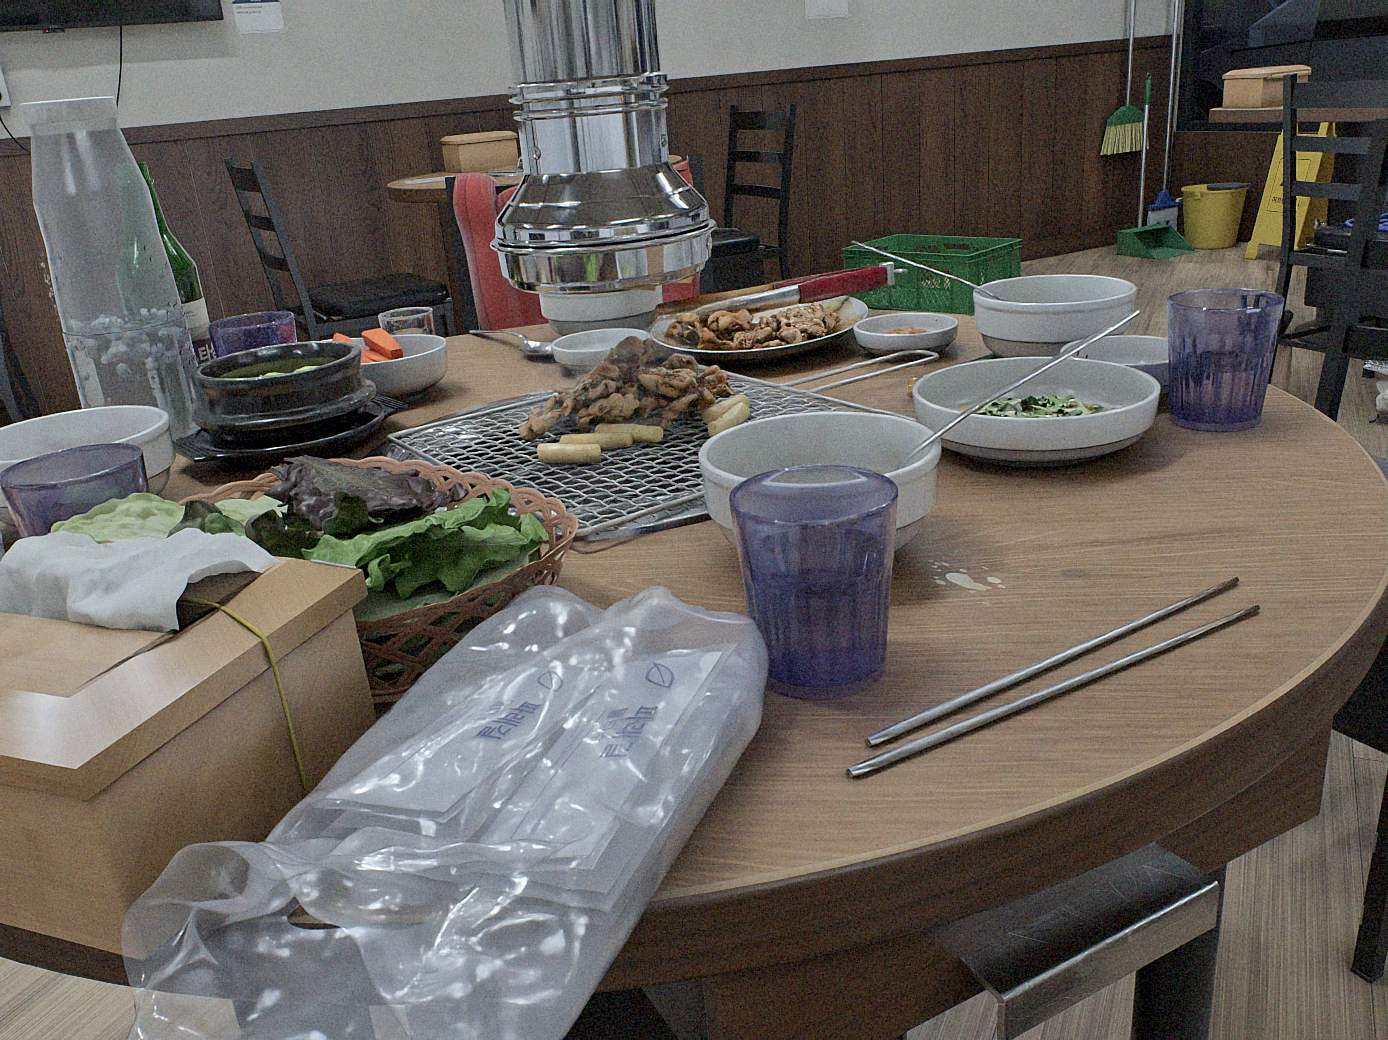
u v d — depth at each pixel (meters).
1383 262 1.514
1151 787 0.428
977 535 0.640
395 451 0.853
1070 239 5.680
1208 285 4.736
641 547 0.663
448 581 0.531
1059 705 0.471
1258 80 3.574
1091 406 0.807
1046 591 0.569
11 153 3.537
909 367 0.954
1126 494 0.679
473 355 1.174
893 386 0.939
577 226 0.722
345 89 3.935
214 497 0.660
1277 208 5.050
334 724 0.450
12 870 0.379
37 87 3.524
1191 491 0.676
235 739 0.401
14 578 0.425
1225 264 5.119
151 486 0.768
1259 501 0.653
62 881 0.370
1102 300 0.892
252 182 3.084
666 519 0.687
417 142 4.098
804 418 0.669
